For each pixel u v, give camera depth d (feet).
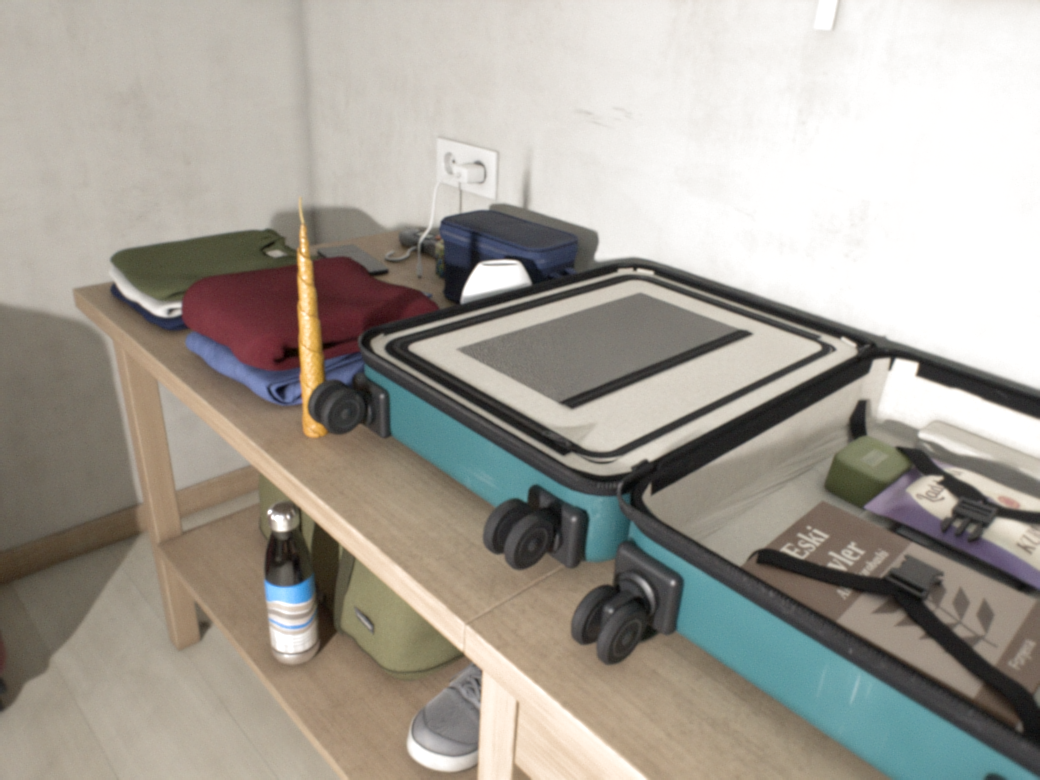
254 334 2.951
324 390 2.708
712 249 3.641
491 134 4.486
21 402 5.213
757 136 3.330
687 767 1.768
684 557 1.932
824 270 3.279
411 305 3.342
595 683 1.966
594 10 3.750
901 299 3.084
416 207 5.182
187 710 4.688
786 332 3.196
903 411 3.054
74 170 4.930
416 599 2.275
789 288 3.415
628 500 2.205
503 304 3.297
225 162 5.549
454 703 3.539
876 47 2.900
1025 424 2.760
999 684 1.769
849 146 3.067
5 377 5.093
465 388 2.582
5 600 5.395
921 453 2.727
